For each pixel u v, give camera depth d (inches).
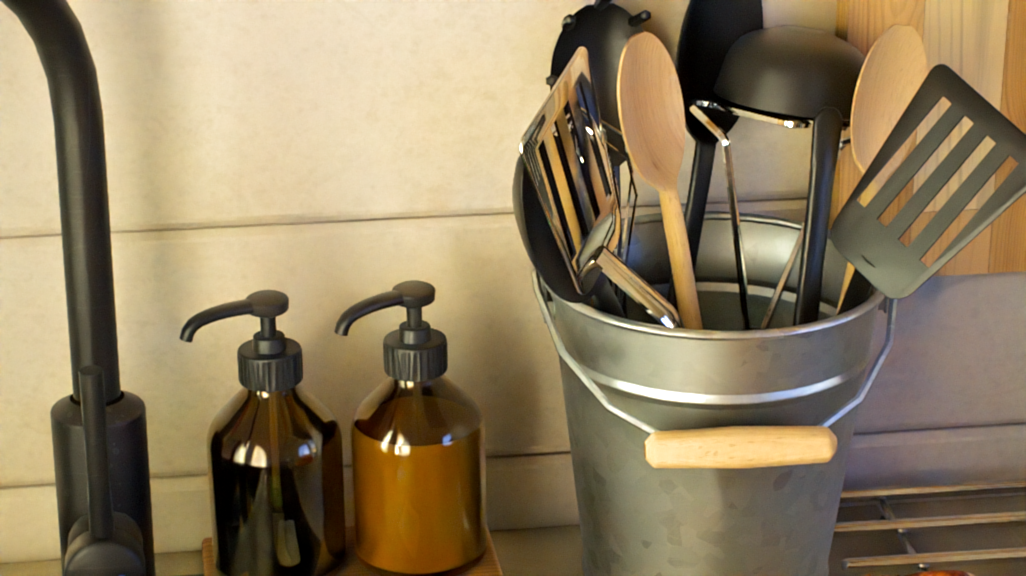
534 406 51.85
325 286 50.13
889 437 53.45
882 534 51.18
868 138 46.75
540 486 52.50
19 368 49.80
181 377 50.40
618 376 45.06
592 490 47.05
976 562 49.82
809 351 44.47
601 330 44.88
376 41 48.39
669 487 45.61
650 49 45.91
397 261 50.16
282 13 47.89
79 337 46.15
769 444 44.09
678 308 47.18
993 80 49.48
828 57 46.70
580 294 44.22
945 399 53.27
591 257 43.65
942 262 44.23
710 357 44.09
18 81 47.62
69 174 44.94
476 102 49.16
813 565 47.43
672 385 44.54
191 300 49.80
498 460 52.26
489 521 52.63
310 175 49.21
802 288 46.93
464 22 48.51
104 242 45.61
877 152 46.96
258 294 46.33
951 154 44.39
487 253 50.39
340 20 48.12
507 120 49.40
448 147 49.43
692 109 47.83
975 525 51.34
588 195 44.26
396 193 49.63
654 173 46.08
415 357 46.53
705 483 45.39
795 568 46.96
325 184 49.33
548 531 52.43
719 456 44.04
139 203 48.90
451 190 49.78
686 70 48.68
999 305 52.61
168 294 49.68
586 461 46.91
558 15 48.74
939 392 53.18
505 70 49.00
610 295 44.91
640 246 49.74
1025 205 50.61
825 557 47.95
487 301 50.79
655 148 46.28
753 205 50.99
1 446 50.37
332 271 50.03
